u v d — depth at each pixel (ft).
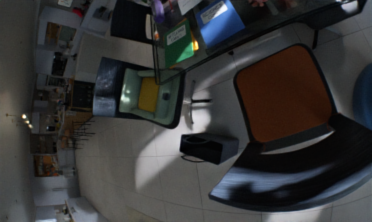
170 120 3.356
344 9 1.015
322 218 1.837
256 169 1.366
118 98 3.842
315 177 0.771
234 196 1.022
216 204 3.980
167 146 5.630
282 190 0.876
